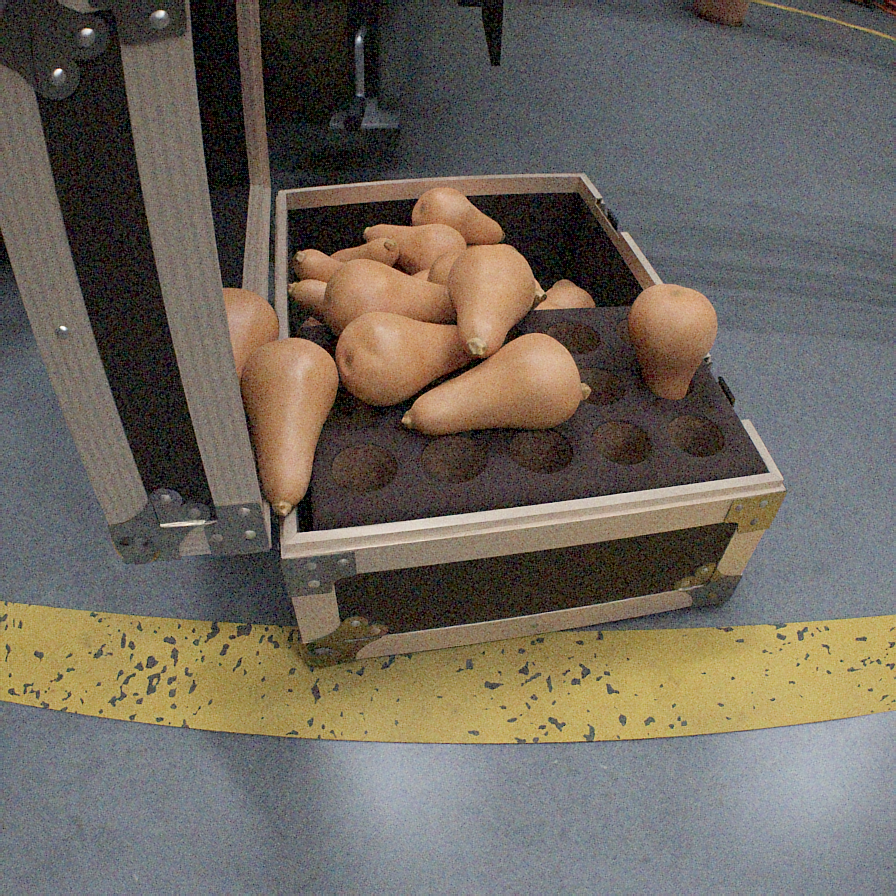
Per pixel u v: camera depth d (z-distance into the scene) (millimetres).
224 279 652
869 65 2125
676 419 559
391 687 579
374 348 506
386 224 851
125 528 432
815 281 1009
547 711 567
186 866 469
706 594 616
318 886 467
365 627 558
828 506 713
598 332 622
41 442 754
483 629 589
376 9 910
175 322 337
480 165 1204
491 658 599
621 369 589
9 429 767
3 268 1005
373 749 544
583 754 543
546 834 498
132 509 423
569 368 498
